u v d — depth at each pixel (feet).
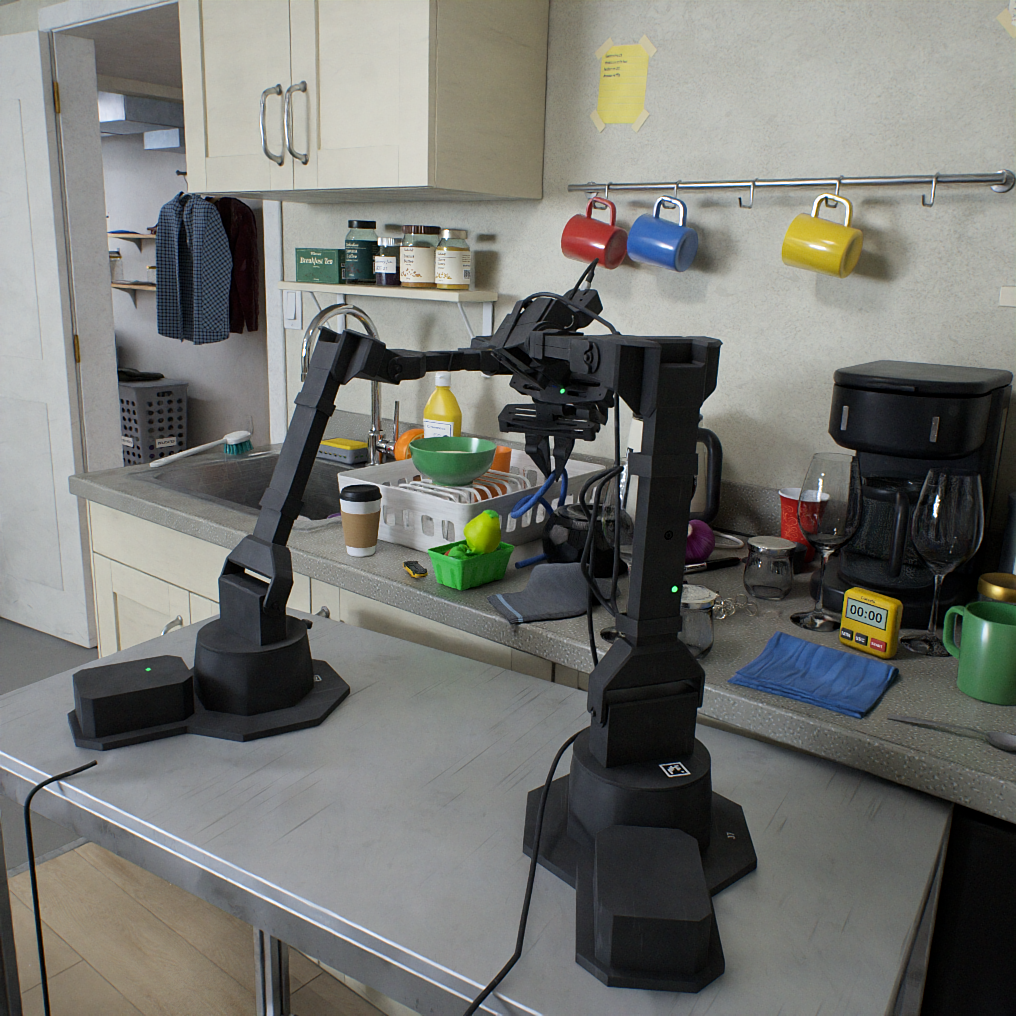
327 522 5.535
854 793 3.155
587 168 5.914
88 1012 5.824
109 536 6.527
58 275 9.958
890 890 2.667
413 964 2.375
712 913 2.504
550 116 6.019
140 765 3.187
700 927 2.261
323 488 7.212
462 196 6.105
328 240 7.505
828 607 4.378
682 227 5.243
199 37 6.417
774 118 5.131
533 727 3.531
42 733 3.375
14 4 9.885
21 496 11.065
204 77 6.492
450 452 5.589
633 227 5.340
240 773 3.158
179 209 16.270
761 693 3.526
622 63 5.627
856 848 2.855
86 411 10.461
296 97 5.921
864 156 4.875
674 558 2.650
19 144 9.841
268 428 17.676
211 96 6.486
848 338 5.085
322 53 5.749
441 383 6.465
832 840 2.892
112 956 6.289
